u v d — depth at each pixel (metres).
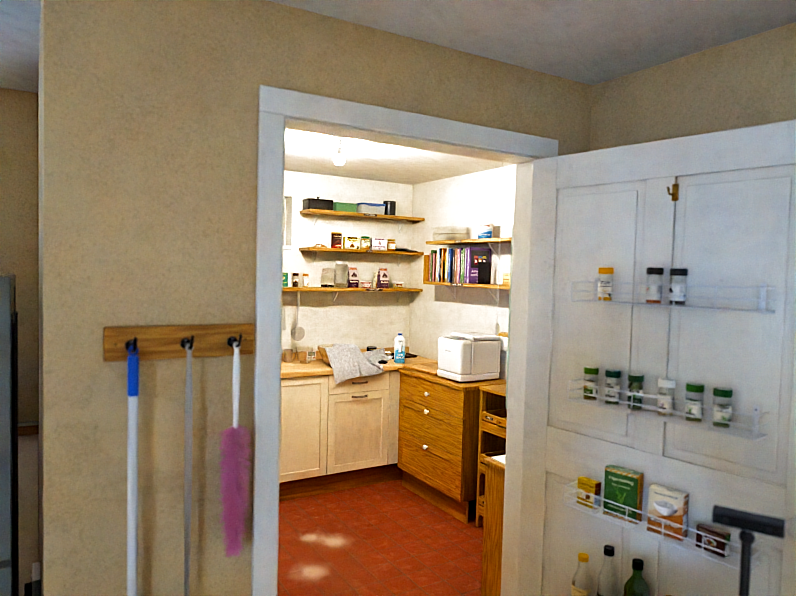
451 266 4.312
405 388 4.408
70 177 1.418
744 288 1.614
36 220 2.624
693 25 1.729
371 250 4.700
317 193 4.656
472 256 4.131
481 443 3.815
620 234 1.892
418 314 5.027
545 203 2.105
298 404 4.159
